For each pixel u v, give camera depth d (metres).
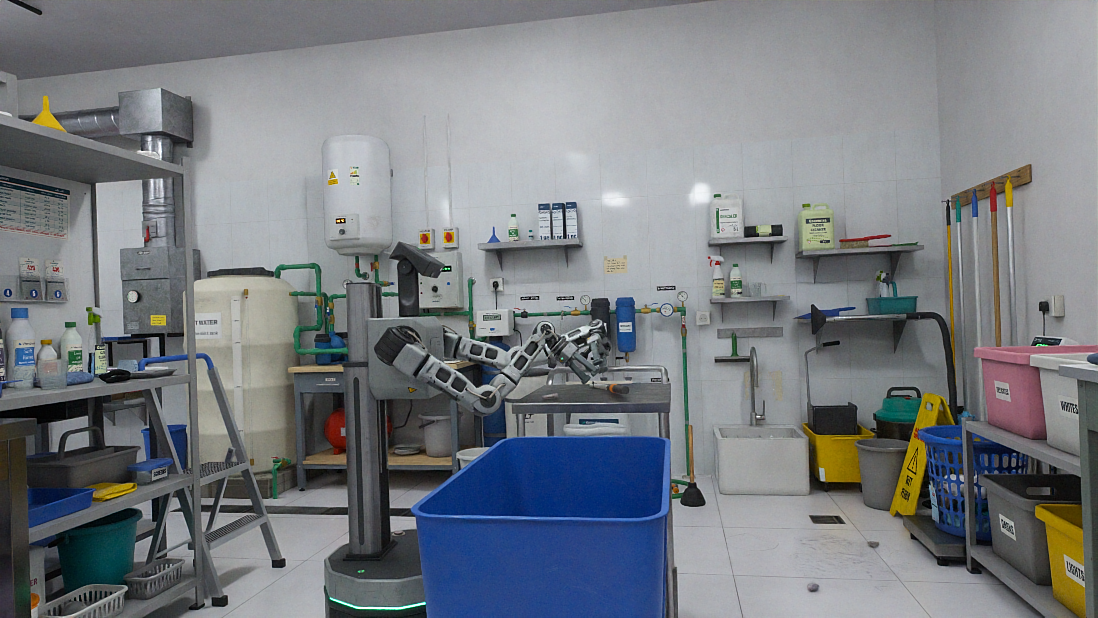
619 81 4.509
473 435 4.691
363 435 2.302
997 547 2.566
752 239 4.166
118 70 5.198
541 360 2.523
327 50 4.886
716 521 3.431
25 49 4.786
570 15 4.543
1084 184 2.716
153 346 5.142
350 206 4.377
